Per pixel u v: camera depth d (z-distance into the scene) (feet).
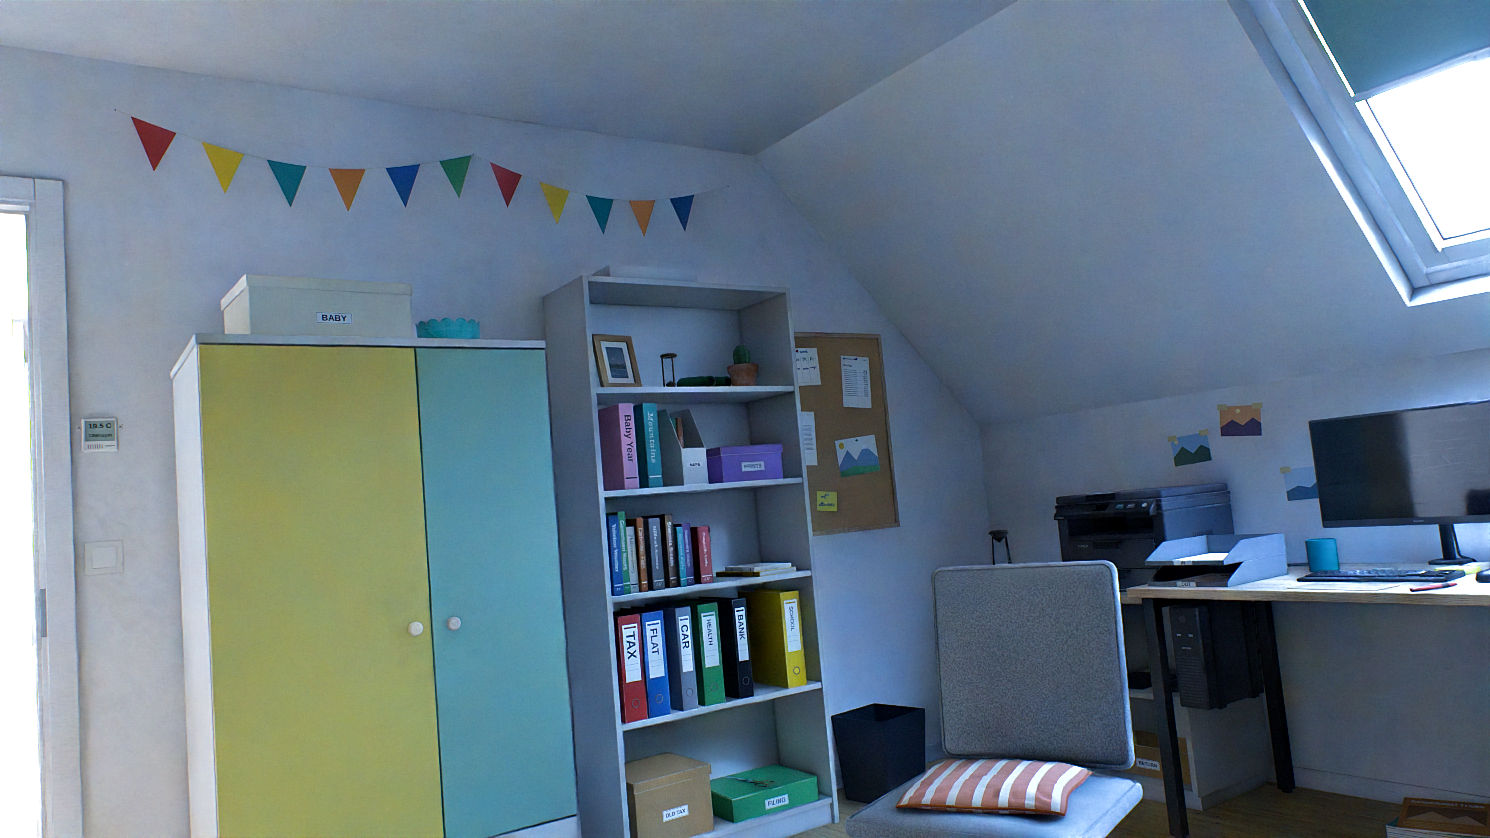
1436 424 9.384
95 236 8.996
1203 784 10.664
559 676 8.890
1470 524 9.819
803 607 11.715
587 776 10.573
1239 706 11.190
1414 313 9.815
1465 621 9.873
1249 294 10.675
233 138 9.729
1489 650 9.714
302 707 7.725
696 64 10.372
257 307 8.257
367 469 8.202
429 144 10.803
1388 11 8.237
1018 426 14.344
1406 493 9.605
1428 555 10.124
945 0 9.487
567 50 9.815
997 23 9.911
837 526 13.192
